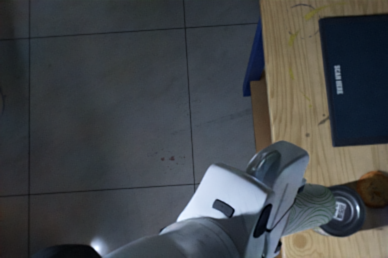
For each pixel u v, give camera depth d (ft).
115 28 6.301
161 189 5.907
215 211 1.446
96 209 5.875
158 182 5.923
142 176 5.940
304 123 3.164
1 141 6.049
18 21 6.340
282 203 1.666
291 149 1.666
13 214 5.880
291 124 3.164
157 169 5.953
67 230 5.835
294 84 3.214
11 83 6.186
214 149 5.987
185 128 6.042
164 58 6.215
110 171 5.958
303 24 3.290
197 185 5.909
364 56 3.196
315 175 3.101
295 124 3.164
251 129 6.026
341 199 2.818
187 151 5.988
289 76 3.224
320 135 3.148
